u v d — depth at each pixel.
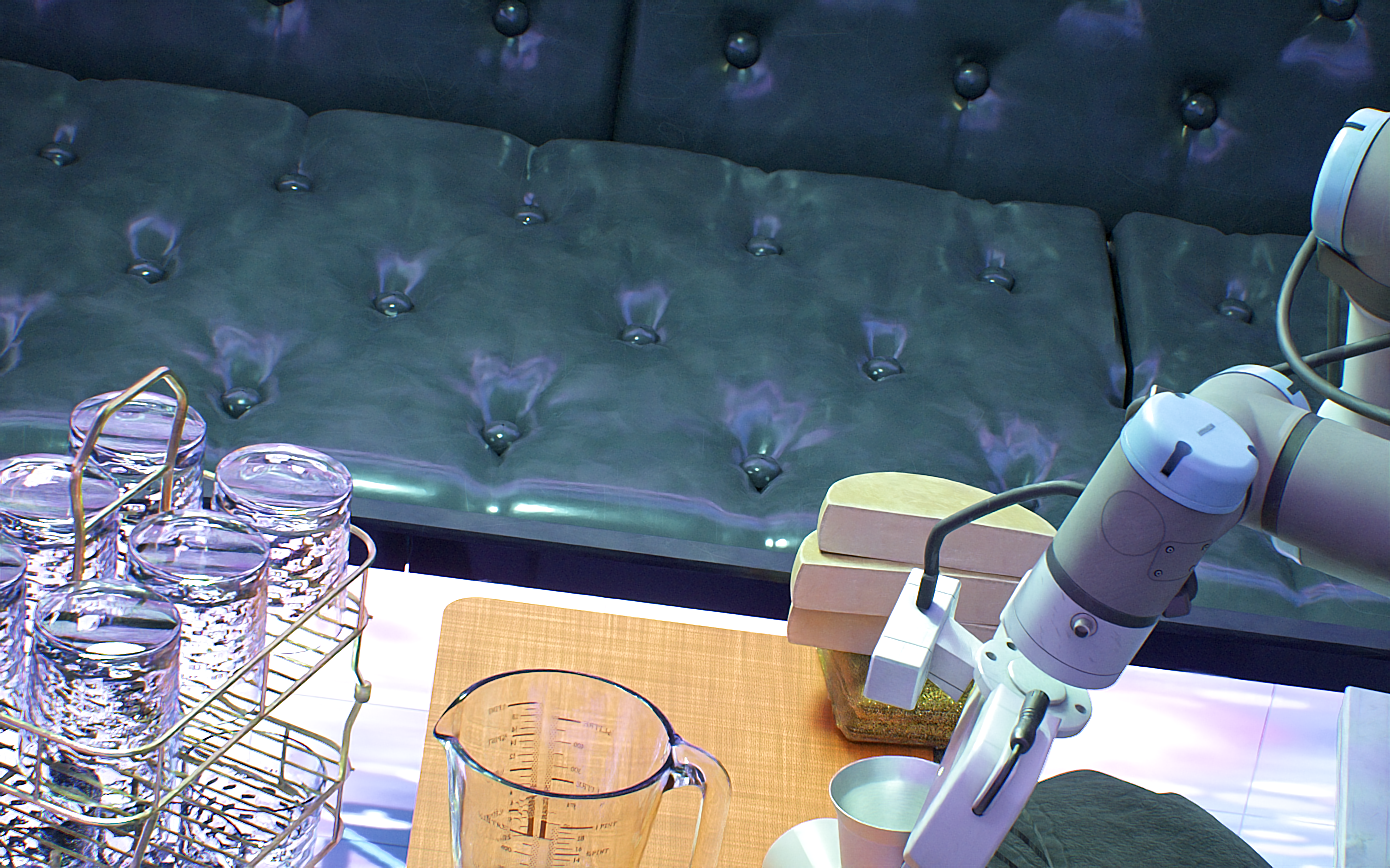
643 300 3.170
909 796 2.068
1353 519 1.939
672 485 2.897
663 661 2.366
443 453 2.893
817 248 3.265
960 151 3.442
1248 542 2.948
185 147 3.253
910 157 3.437
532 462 2.902
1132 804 2.211
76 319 2.987
